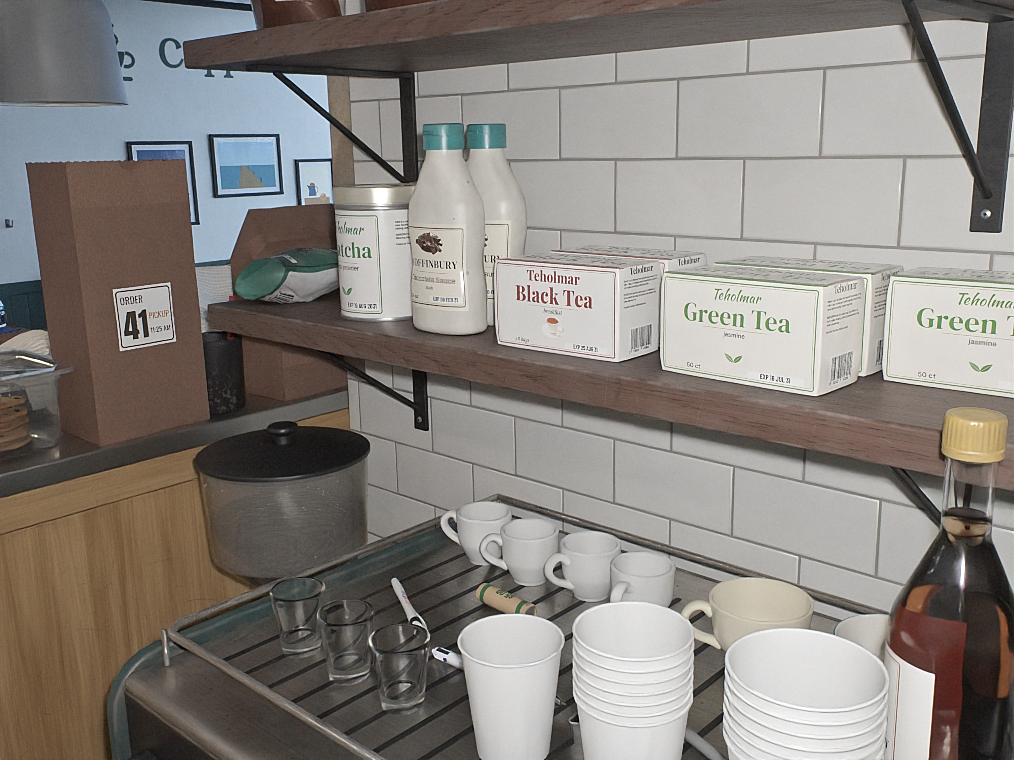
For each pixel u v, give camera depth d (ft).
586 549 3.343
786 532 3.265
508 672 2.279
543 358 2.763
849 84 2.858
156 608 4.177
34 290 18.301
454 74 3.911
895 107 2.783
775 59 2.997
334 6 3.445
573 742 2.476
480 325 3.126
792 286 2.276
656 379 2.491
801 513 3.214
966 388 2.304
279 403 4.544
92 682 4.011
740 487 3.353
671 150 3.300
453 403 4.272
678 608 3.177
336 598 3.298
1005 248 2.655
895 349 2.394
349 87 4.351
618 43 3.041
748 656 1.966
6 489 3.646
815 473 3.154
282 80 3.641
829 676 1.966
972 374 2.287
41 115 18.003
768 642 1.984
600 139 3.488
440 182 3.041
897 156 2.806
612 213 3.512
